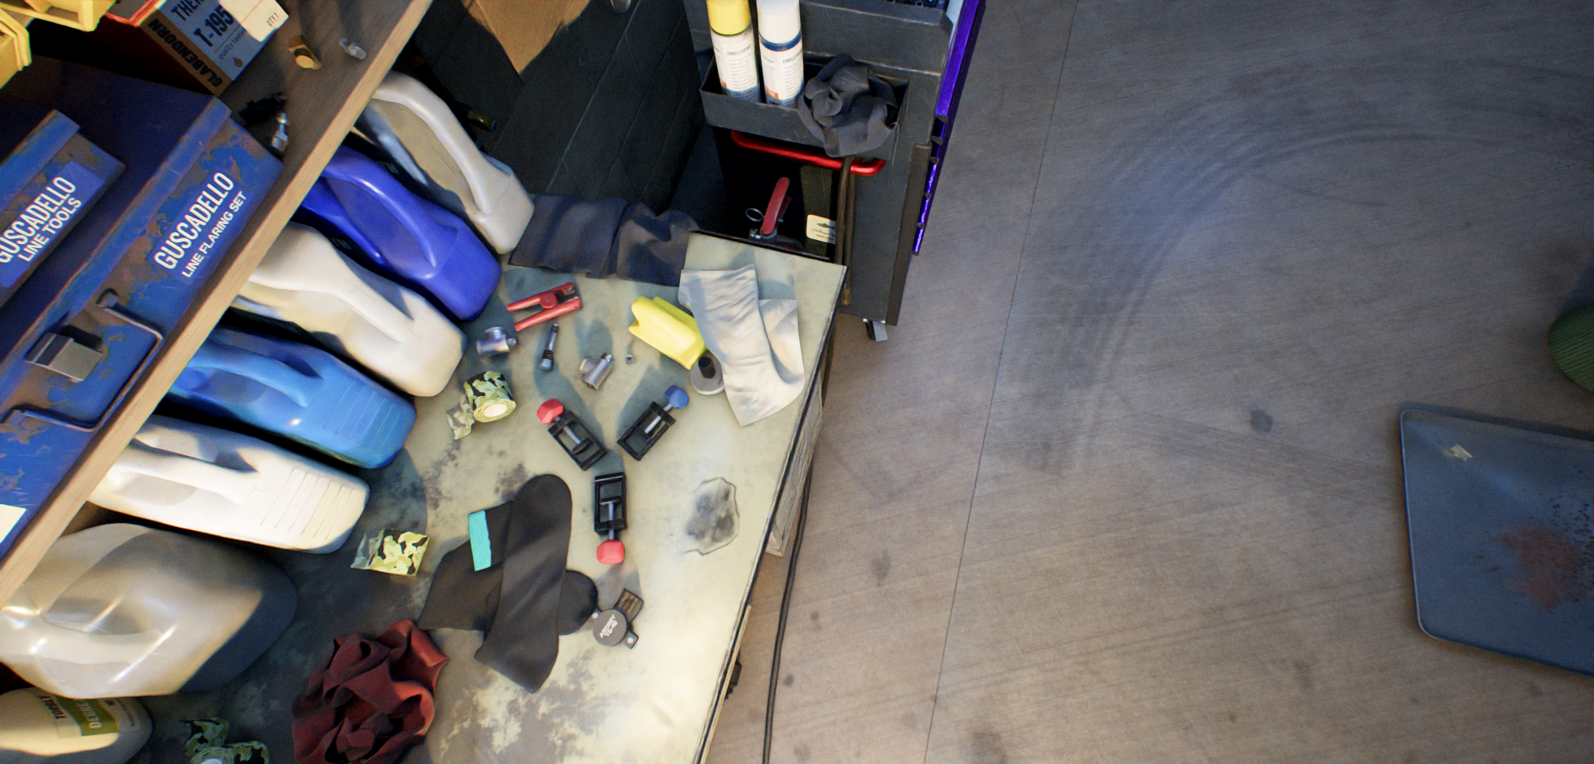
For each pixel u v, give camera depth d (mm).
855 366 2061
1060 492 1886
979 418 1979
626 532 945
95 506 881
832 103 1098
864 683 1726
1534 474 1850
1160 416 1955
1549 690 1670
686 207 2318
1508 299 2039
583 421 1011
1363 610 1745
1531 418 1908
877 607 1793
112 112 607
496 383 989
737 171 1496
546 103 1536
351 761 841
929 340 2082
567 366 1047
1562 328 1954
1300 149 2272
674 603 905
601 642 872
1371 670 1696
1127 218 2211
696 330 1037
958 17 1191
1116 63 2453
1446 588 1755
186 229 612
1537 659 1689
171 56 677
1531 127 2251
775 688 1720
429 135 982
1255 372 1992
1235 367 2001
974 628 1763
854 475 1931
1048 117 2382
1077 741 1660
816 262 1098
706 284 1089
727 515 946
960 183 2298
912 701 1706
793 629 1782
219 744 867
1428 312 2036
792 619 1792
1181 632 1740
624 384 1031
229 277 643
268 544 877
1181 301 2089
